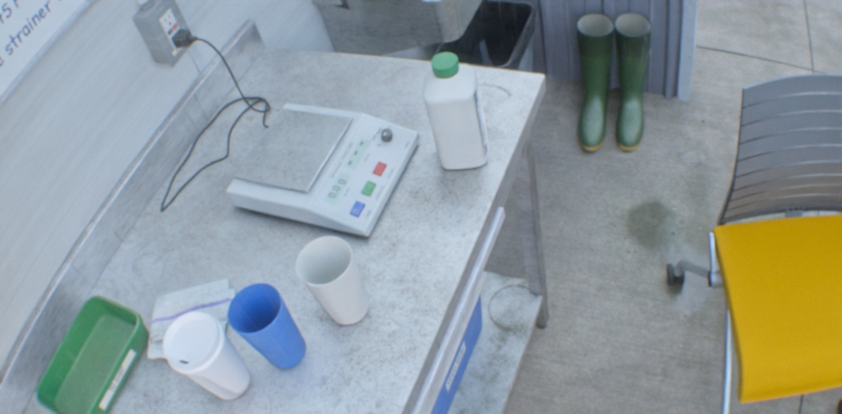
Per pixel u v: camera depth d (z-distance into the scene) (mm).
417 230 1048
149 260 1128
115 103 1120
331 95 1298
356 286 910
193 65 1292
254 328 926
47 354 1024
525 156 1322
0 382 922
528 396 1771
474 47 2397
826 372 1178
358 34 1681
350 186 1081
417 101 1235
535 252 1581
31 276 999
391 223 1067
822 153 1273
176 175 1252
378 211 1068
